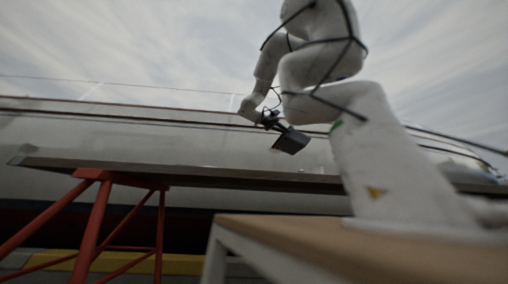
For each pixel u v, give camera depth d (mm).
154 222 1114
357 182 171
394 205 137
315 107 257
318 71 267
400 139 169
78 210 1072
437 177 141
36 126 1266
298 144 690
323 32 264
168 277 794
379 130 181
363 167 170
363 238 99
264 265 111
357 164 177
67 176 1103
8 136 1198
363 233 121
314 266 79
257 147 1362
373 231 131
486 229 109
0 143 1165
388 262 56
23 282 681
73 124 1307
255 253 124
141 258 557
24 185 1068
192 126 1414
